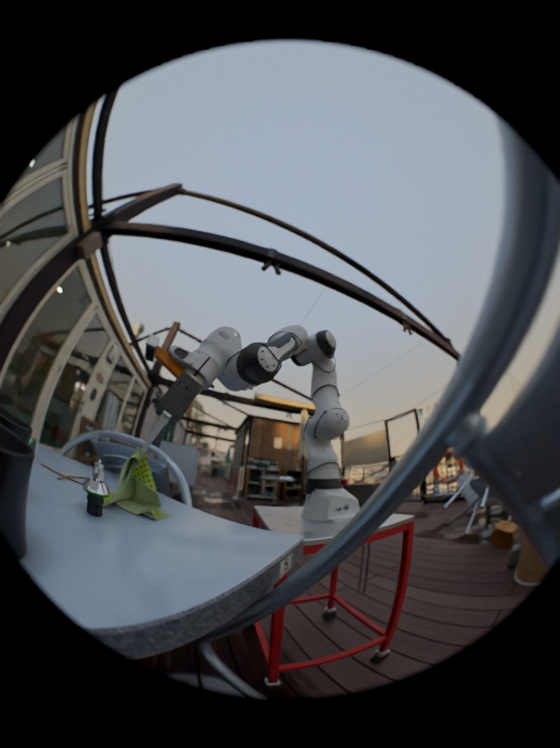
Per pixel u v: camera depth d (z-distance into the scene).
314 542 0.309
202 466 14.003
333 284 2.009
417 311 2.852
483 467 0.057
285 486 4.998
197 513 0.344
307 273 1.913
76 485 0.179
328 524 0.429
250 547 0.211
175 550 0.145
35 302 0.625
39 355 2.861
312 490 0.544
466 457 0.068
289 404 5.580
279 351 0.495
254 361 0.414
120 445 0.465
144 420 4.469
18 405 1.722
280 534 0.288
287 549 0.215
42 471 0.120
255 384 0.452
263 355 0.426
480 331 0.058
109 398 2.536
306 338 0.735
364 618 0.262
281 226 2.520
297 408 5.843
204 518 0.319
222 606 0.075
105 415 2.321
